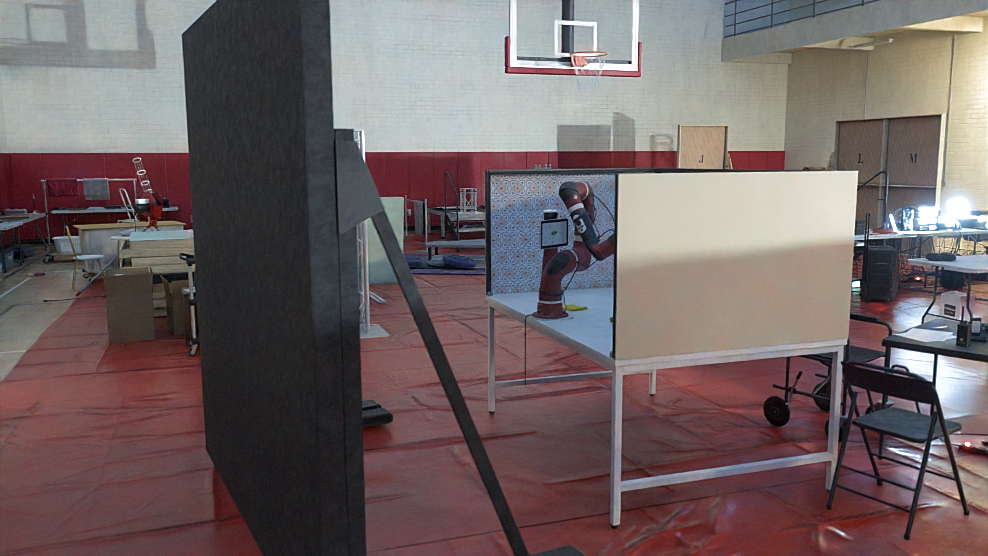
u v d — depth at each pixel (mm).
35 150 17164
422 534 3772
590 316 4697
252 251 3316
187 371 6729
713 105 22363
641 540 3698
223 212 3820
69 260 14408
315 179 2547
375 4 19043
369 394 6033
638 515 3957
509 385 5558
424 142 19865
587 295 5420
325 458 2679
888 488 4260
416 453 4813
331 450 2685
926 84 18594
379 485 4343
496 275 5468
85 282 11757
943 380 6309
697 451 4816
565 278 5631
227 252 3804
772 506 4049
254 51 3027
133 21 17440
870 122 14994
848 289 4032
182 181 18132
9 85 16851
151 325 7914
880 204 14775
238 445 3920
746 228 3796
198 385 6306
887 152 14656
